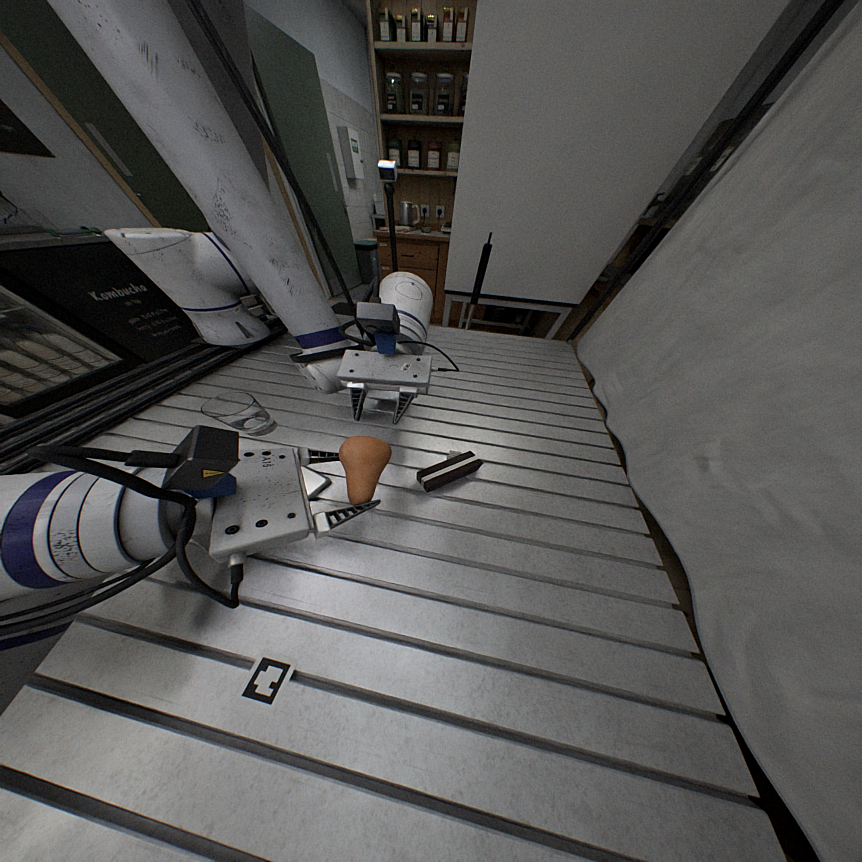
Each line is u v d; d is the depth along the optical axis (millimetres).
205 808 179
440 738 208
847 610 194
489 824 182
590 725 217
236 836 172
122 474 109
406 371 293
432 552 318
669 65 553
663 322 477
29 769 187
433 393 580
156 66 169
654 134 640
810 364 251
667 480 351
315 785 188
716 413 326
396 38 1305
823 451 217
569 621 271
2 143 1083
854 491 200
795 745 188
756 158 366
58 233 1007
